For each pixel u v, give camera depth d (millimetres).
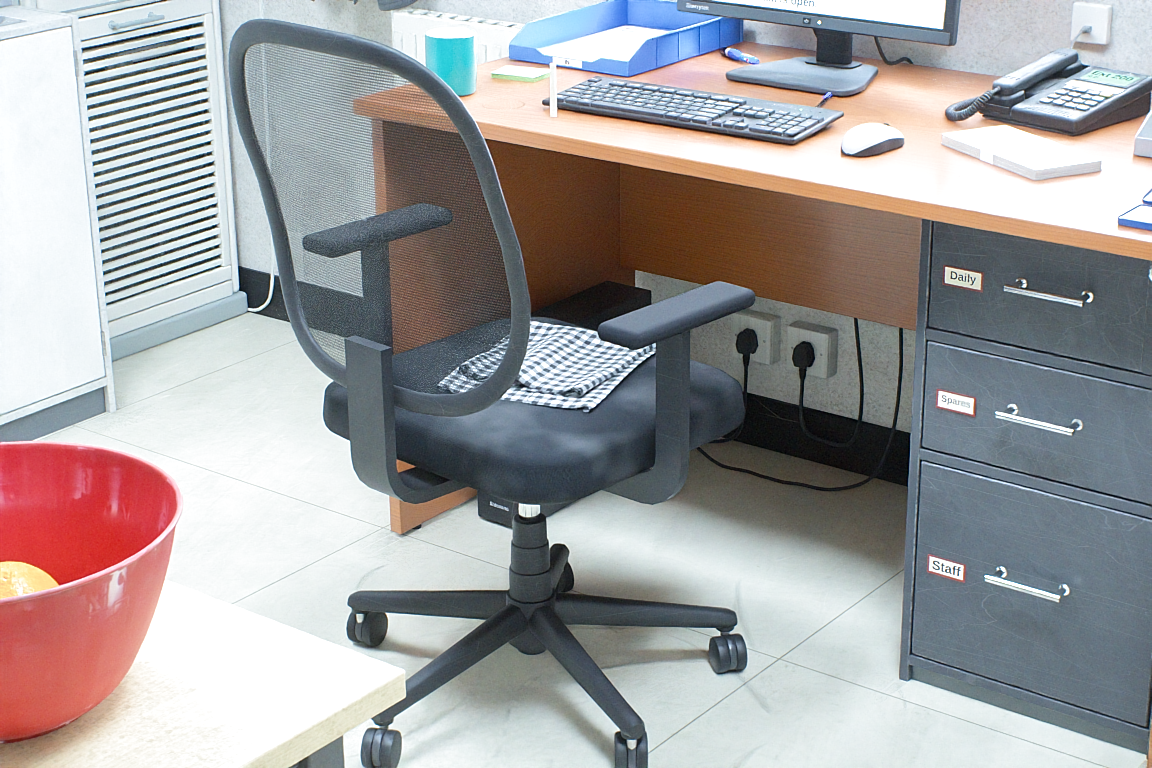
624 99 3196
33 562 1663
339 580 3440
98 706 1570
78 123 3927
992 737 2954
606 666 3159
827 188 2823
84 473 1652
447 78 3298
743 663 3117
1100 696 2908
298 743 1534
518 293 2534
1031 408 2840
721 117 3106
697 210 3790
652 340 2608
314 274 2791
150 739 1524
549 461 2688
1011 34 3398
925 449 2966
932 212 2736
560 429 2755
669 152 2983
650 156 2987
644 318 2637
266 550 3550
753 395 3920
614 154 3026
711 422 2875
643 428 2787
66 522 1660
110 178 4310
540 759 2912
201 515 3686
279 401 4194
